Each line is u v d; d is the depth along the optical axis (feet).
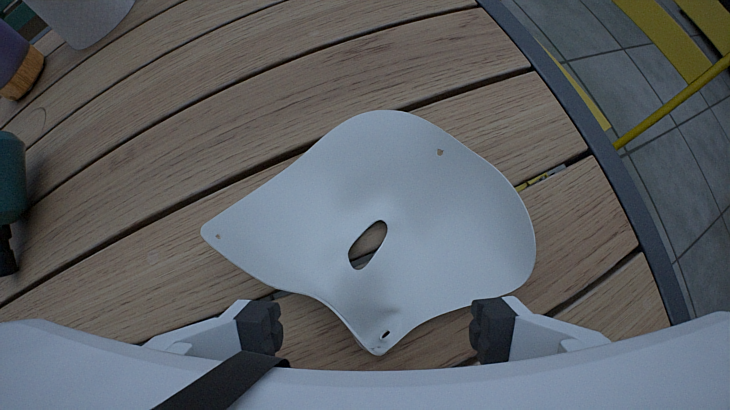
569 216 0.644
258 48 0.812
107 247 0.660
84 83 0.841
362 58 0.781
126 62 0.847
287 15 0.850
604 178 0.667
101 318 0.605
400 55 0.781
